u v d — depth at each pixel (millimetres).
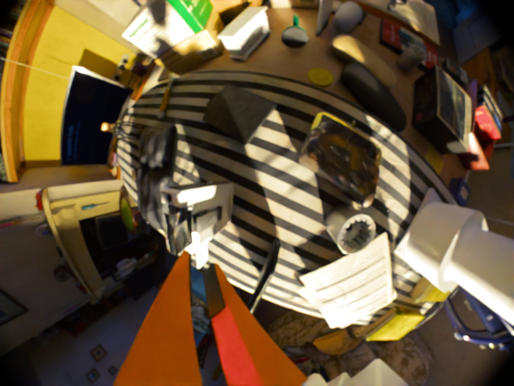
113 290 977
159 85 190
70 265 337
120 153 275
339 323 156
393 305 123
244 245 191
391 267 125
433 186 81
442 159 87
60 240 278
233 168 175
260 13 87
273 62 170
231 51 161
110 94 366
